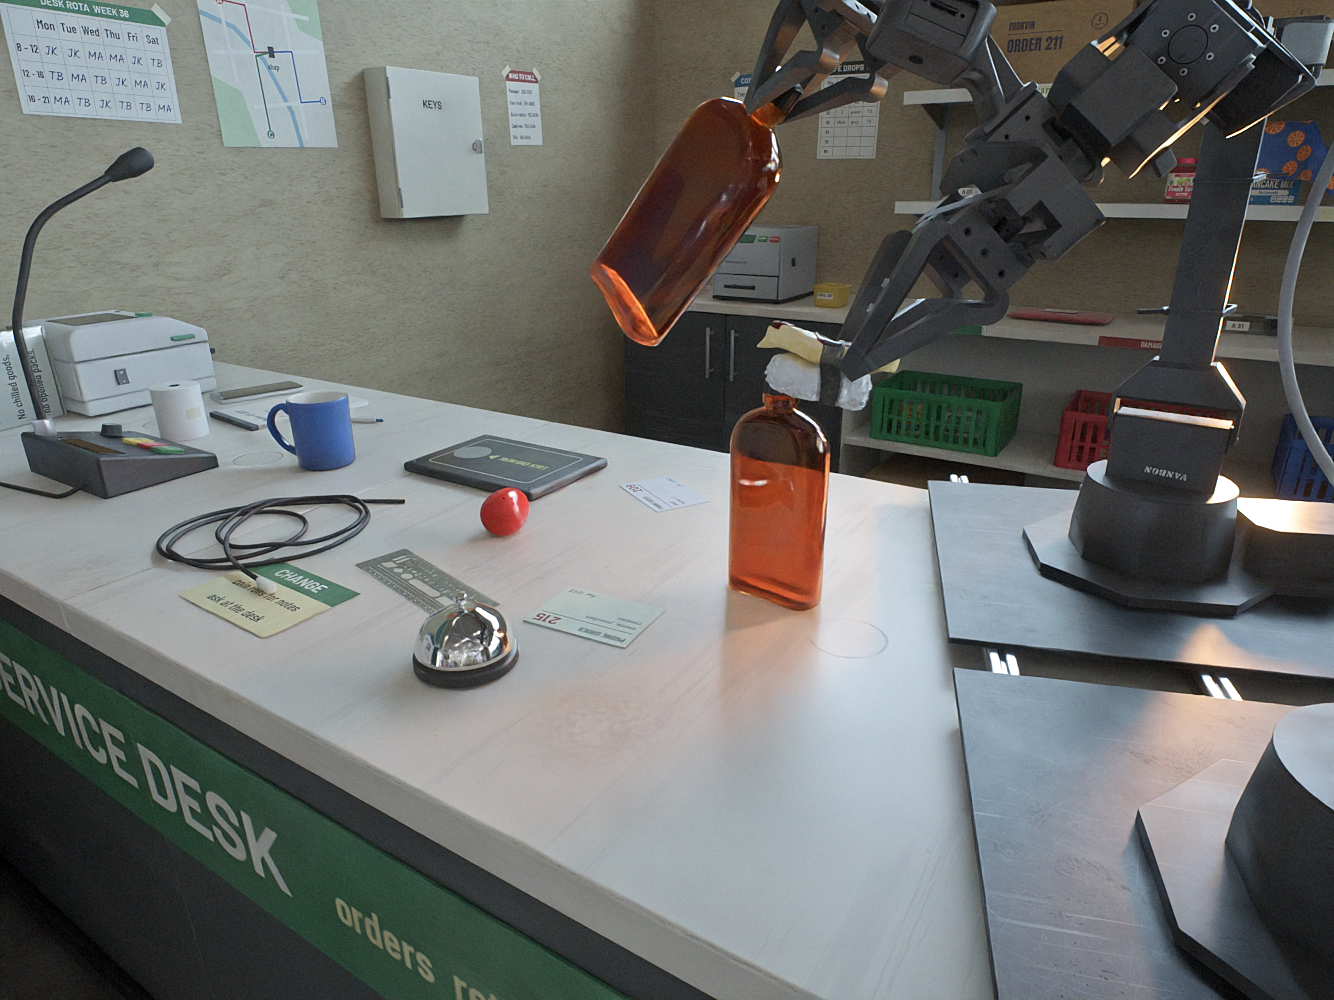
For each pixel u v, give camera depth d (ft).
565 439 4.153
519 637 2.358
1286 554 2.373
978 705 1.888
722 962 1.396
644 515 3.206
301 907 2.508
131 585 2.679
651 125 10.364
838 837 1.631
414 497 3.409
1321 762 1.283
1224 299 2.249
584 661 2.238
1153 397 2.401
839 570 2.744
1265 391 7.827
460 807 1.718
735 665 2.213
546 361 9.533
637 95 10.017
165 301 5.923
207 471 3.739
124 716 2.826
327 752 1.924
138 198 5.647
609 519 3.171
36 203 5.161
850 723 1.973
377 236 7.316
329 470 3.737
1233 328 7.031
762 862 1.573
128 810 3.160
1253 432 7.980
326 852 2.292
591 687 2.123
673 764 1.840
